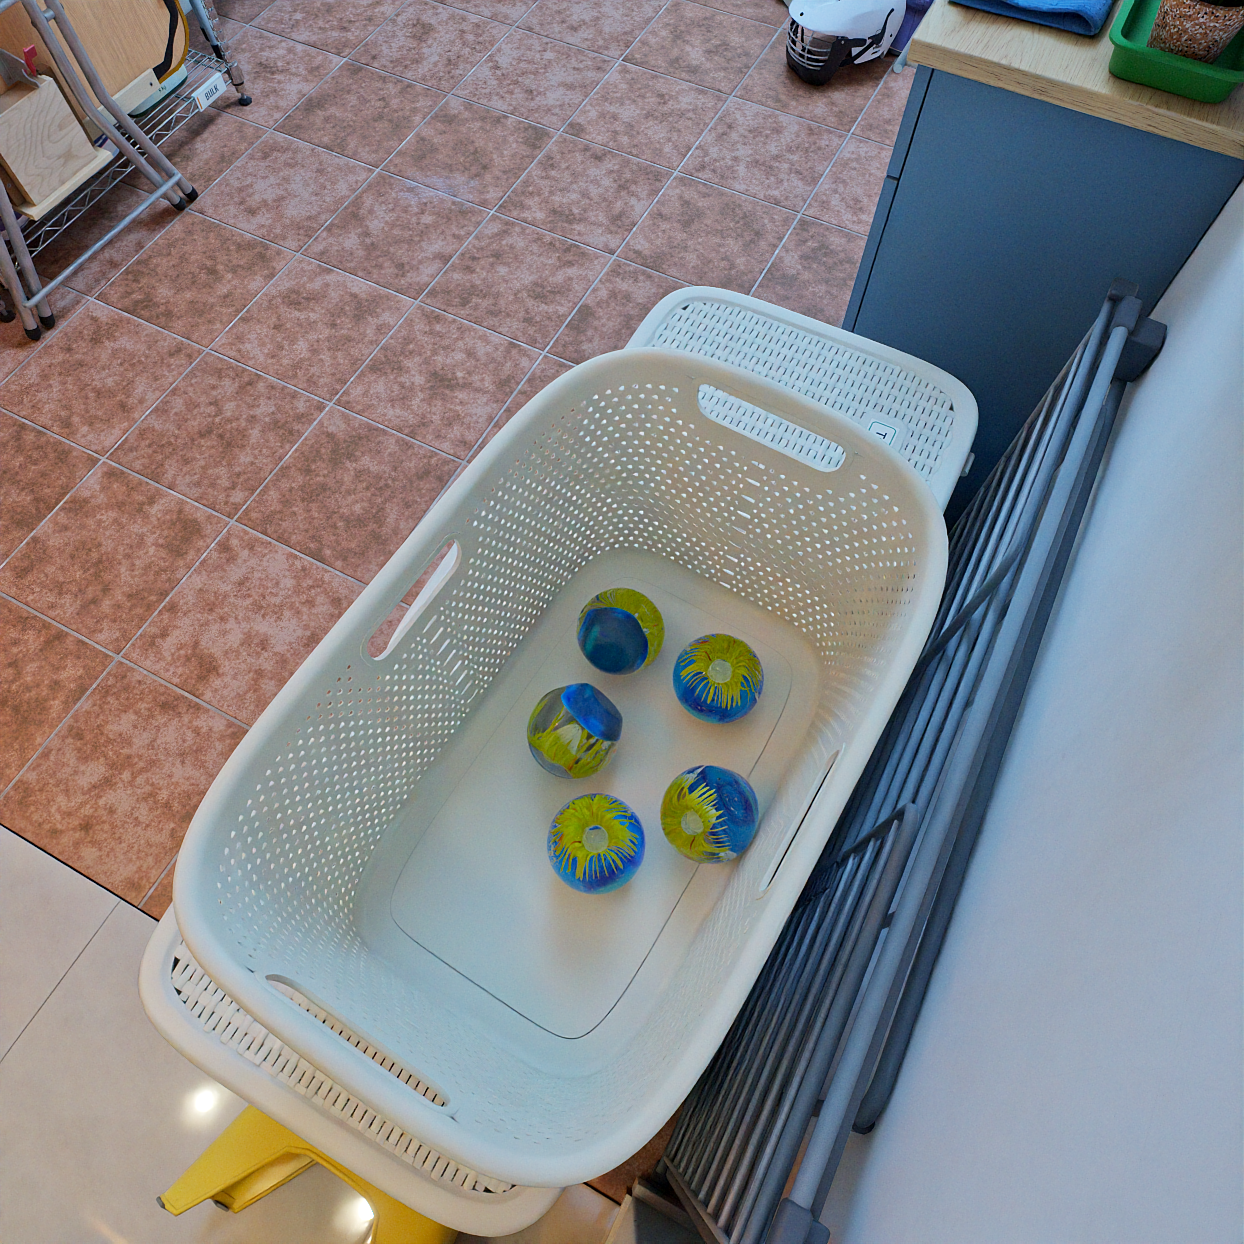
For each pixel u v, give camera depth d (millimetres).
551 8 2505
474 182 2187
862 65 2388
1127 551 758
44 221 1991
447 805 878
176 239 2101
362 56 2409
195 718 1573
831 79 2362
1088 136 1000
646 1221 1013
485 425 1857
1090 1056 433
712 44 2430
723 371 762
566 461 849
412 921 830
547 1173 517
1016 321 1232
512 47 2426
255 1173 1264
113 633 1646
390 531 1743
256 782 654
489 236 2104
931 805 1083
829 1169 651
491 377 1914
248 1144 1103
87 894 1440
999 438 1415
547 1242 1233
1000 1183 465
